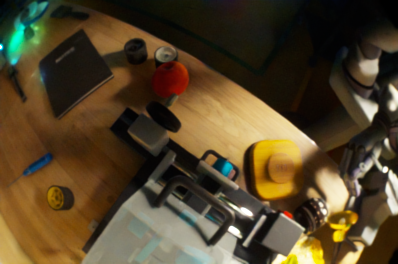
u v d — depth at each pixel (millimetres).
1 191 291
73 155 335
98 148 342
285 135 369
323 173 352
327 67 1519
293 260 297
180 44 1448
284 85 1406
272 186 328
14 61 386
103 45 405
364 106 466
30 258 257
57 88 358
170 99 259
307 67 1485
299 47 1548
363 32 315
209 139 358
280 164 334
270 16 1641
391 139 430
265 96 1365
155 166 286
